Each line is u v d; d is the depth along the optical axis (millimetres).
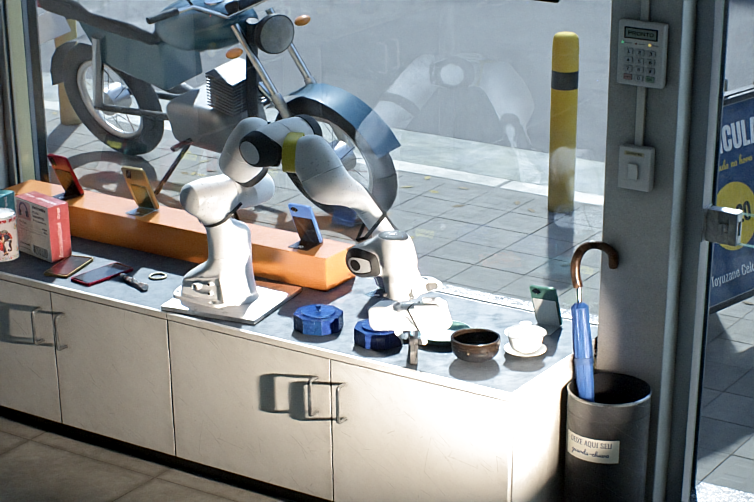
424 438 4613
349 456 4768
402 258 4488
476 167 7875
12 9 5654
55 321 5128
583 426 4583
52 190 5627
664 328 4625
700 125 4458
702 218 4546
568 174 7225
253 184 4805
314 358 4714
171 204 7429
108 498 5020
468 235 7044
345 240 7000
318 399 4756
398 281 4505
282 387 4808
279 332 4802
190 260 5306
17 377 5353
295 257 5092
